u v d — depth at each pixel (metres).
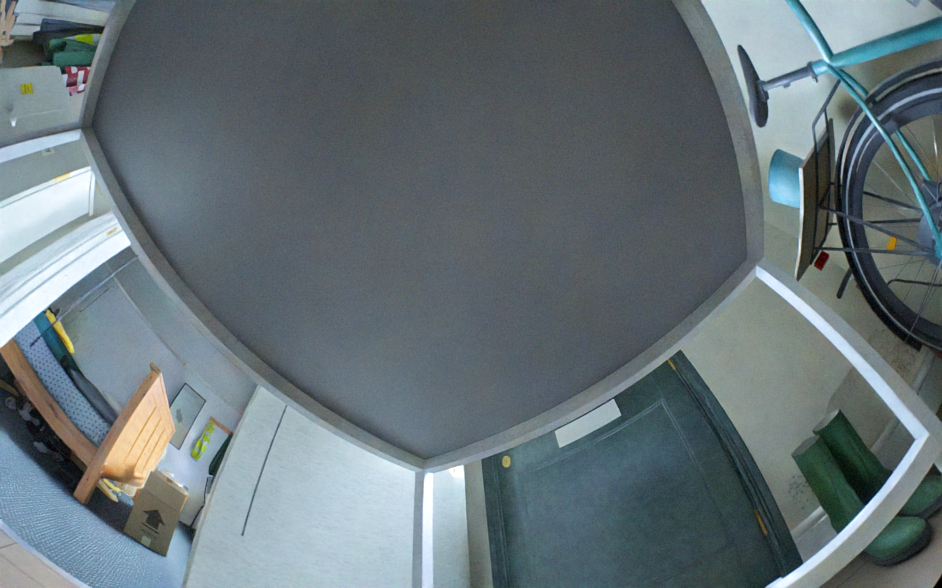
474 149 0.307
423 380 0.497
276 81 0.236
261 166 0.292
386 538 0.575
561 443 0.954
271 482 0.501
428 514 0.538
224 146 0.266
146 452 0.728
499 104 0.280
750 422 0.434
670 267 0.399
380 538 0.564
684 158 0.302
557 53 0.242
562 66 0.251
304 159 0.297
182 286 0.363
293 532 0.418
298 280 0.383
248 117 0.253
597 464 0.787
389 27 0.221
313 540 0.435
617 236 0.368
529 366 0.490
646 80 0.248
